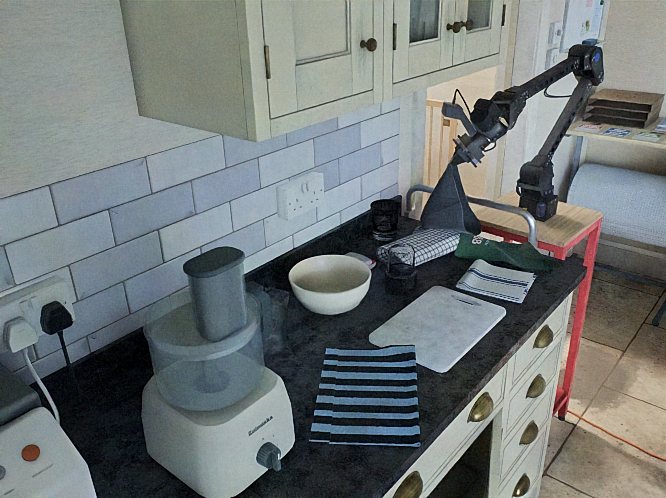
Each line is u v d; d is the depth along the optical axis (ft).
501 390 4.721
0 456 2.232
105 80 3.621
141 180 3.968
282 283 5.269
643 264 11.272
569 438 7.614
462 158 5.656
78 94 3.516
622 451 7.395
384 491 3.291
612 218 9.843
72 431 3.681
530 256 5.527
